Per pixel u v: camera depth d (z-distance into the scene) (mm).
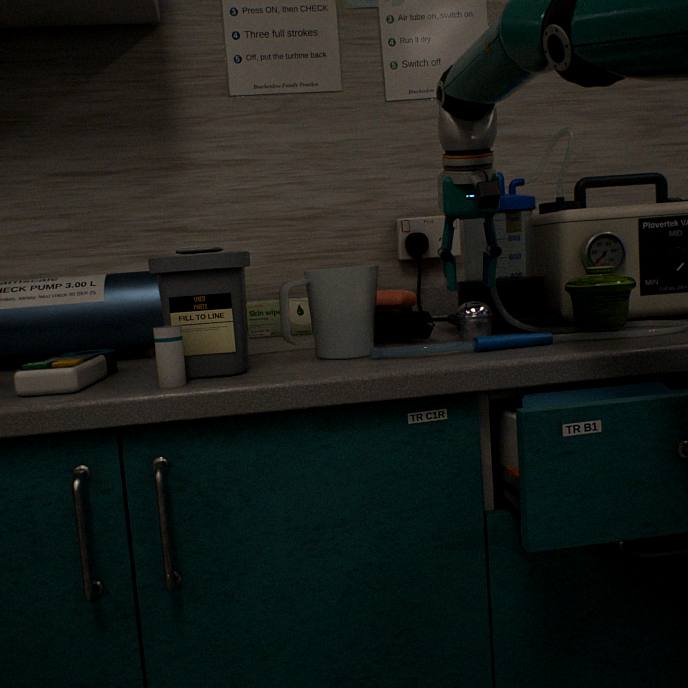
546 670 902
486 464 887
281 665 857
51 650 821
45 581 812
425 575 869
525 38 685
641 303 1087
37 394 823
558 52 638
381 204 1402
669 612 916
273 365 932
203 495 826
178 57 1328
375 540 857
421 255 1387
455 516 867
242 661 851
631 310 1087
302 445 835
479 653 888
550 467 742
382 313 1071
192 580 833
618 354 853
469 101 864
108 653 829
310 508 843
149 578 827
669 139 1464
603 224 1070
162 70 1327
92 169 1328
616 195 1461
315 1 1348
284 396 806
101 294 1057
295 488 839
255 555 840
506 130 1419
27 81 1299
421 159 1403
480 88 820
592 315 986
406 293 1095
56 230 1330
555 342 953
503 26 716
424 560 867
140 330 1068
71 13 1225
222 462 825
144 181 1342
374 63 1374
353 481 847
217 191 1360
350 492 847
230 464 826
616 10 558
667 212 1076
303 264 1394
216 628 843
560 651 902
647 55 544
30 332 1044
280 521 840
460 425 857
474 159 918
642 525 762
